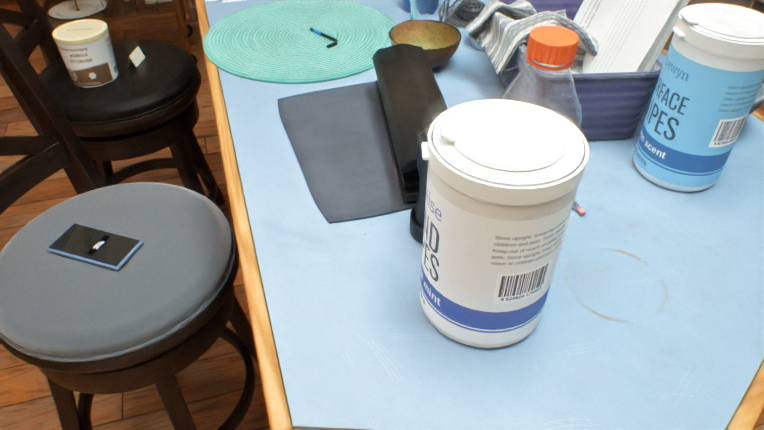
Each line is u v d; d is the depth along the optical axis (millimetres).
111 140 1470
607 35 853
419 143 588
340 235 671
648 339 562
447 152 452
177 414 1079
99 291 947
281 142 813
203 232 1060
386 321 577
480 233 457
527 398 513
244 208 708
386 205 705
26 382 1566
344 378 528
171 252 1017
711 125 666
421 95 759
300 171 763
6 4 3599
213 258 1014
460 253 481
